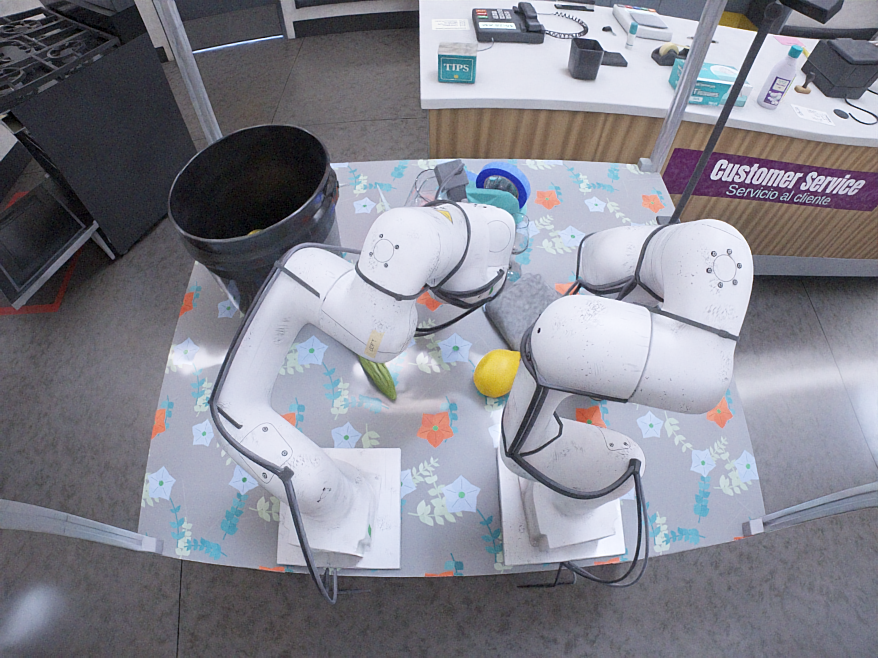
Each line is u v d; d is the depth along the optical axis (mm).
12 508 423
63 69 1356
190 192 817
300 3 2892
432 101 1149
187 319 937
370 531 688
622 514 743
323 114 2592
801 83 1326
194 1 2796
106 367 1761
